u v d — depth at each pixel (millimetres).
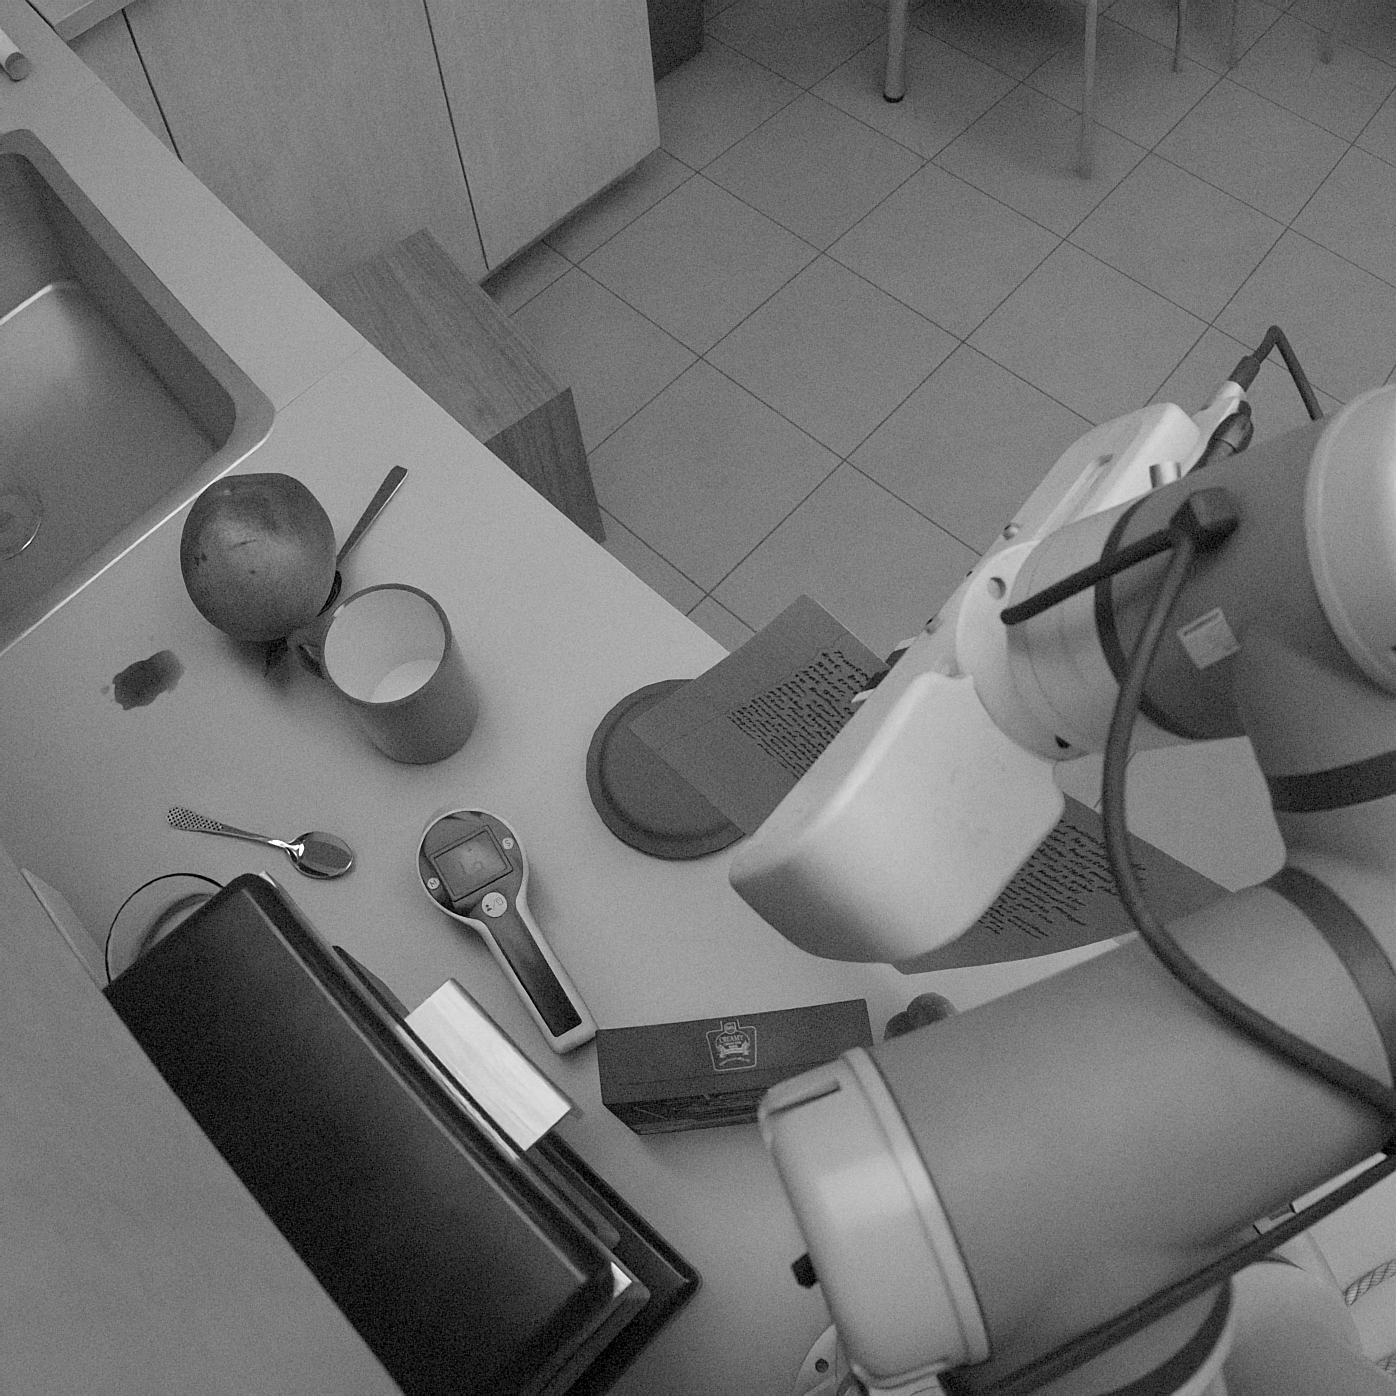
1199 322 2257
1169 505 290
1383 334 2252
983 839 327
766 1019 564
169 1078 363
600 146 2220
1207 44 2792
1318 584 234
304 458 918
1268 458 265
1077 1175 191
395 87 1779
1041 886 518
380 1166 352
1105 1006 217
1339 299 2305
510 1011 666
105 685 779
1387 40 2841
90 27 1309
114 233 1059
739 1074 544
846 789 319
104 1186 135
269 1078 367
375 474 913
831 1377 519
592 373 2134
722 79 2647
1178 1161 194
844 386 2138
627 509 1962
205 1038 374
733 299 2255
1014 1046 211
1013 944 574
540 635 836
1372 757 234
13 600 989
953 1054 212
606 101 2175
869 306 2256
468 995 449
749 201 2416
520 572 867
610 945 699
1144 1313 186
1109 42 2779
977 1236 184
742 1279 572
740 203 2411
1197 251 2372
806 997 684
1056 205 2438
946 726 335
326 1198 343
